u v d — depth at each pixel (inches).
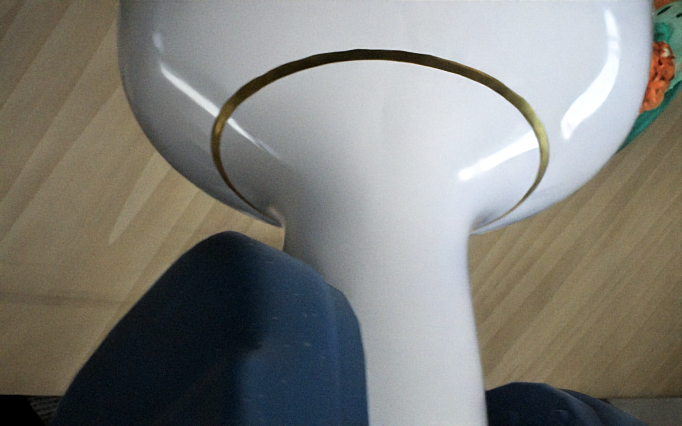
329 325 5.45
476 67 6.44
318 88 6.47
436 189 6.49
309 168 6.55
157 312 5.91
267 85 6.54
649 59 6.97
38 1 12.15
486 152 6.64
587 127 6.87
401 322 6.05
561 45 6.51
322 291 5.56
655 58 16.83
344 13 6.33
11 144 13.02
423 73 6.42
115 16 12.81
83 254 14.60
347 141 6.48
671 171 21.59
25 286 14.36
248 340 5.29
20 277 14.23
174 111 6.90
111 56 13.10
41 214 13.84
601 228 21.34
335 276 6.20
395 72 6.41
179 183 14.82
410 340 6.01
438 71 6.42
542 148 6.81
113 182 14.19
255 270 5.49
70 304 14.97
